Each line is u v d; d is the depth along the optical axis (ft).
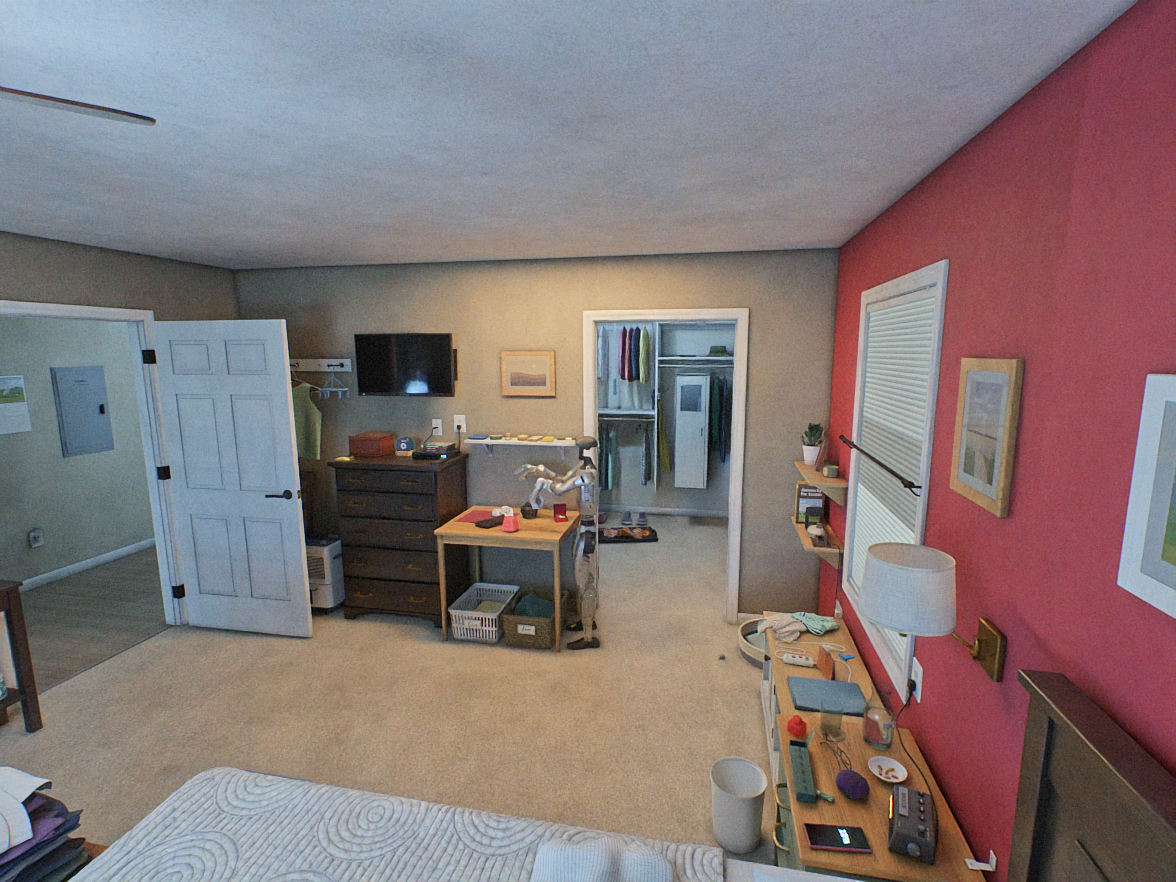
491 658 11.291
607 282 12.074
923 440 6.248
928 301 6.446
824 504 11.862
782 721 6.406
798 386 11.635
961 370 5.277
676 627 12.531
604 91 4.363
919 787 5.435
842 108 4.683
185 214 8.238
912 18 3.412
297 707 9.756
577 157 5.853
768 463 11.993
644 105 4.614
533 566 13.444
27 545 14.577
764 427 11.895
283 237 9.924
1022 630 4.253
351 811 4.852
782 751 5.946
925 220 6.507
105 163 5.997
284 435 11.408
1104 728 3.051
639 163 6.047
